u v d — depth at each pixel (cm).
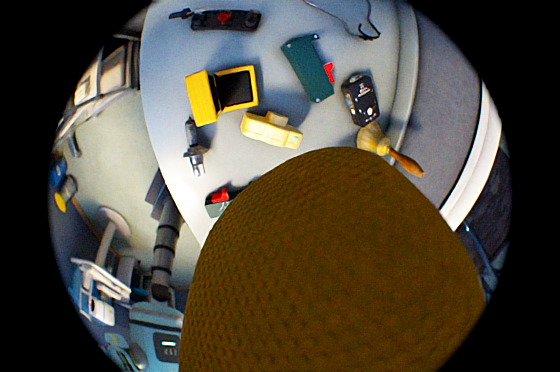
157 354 19.7
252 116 18.5
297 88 19.9
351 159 5.2
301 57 14.9
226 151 23.7
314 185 5.4
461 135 11.6
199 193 27.2
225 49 13.0
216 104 15.5
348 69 18.7
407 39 10.5
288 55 15.0
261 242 5.0
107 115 46.3
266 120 19.1
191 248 167.9
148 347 19.7
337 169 5.3
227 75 14.8
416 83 16.8
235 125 21.4
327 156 6.4
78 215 58.7
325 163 6.1
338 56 16.8
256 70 16.6
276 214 5.7
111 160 68.8
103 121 46.4
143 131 71.9
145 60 8.7
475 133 7.8
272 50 14.9
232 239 6.2
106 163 67.0
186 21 7.1
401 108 23.0
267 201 6.6
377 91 22.4
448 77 8.2
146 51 7.6
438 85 12.0
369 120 24.3
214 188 27.6
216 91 17.0
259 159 26.7
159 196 85.6
